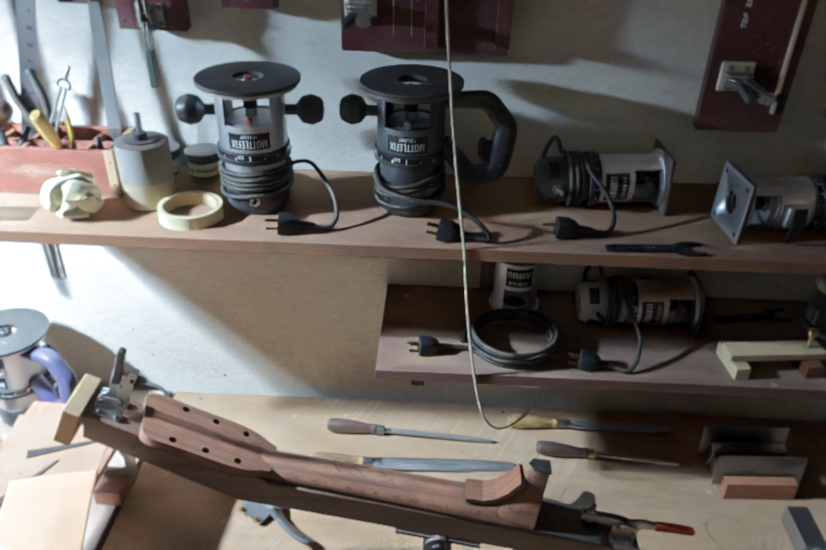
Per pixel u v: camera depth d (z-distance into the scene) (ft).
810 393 3.824
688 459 4.591
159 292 4.674
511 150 3.584
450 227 3.478
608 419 4.871
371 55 3.855
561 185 3.721
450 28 3.652
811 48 3.750
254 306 4.699
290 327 4.771
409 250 3.492
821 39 3.726
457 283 4.547
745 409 4.957
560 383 3.862
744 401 4.923
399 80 3.535
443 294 4.473
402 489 3.361
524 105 3.957
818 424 4.880
